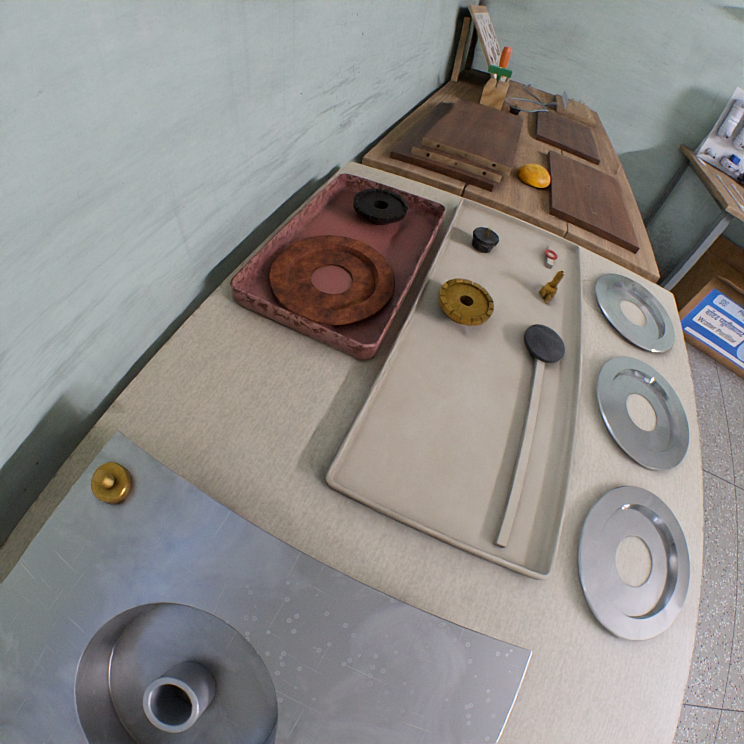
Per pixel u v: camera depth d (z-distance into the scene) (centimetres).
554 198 61.8
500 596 23.6
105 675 15.3
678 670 17.0
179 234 35.6
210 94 30.0
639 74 104.4
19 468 26.0
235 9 26.5
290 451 31.1
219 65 28.9
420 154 66.8
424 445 31.3
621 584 22.8
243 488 28.9
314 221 50.5
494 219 53.6
